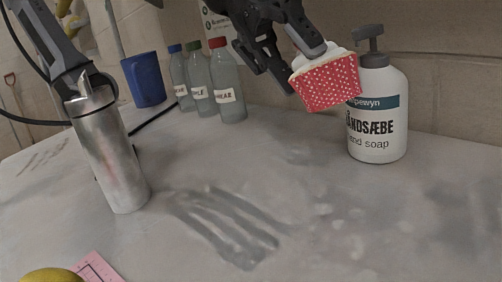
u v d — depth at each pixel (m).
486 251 0.155
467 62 0.276
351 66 0.229
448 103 0.314
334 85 0.228
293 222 0.247
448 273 0.154
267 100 0.586
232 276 0.202
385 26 0.340
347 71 0.228
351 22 0.376
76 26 1.447
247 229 0.250
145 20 0.881
